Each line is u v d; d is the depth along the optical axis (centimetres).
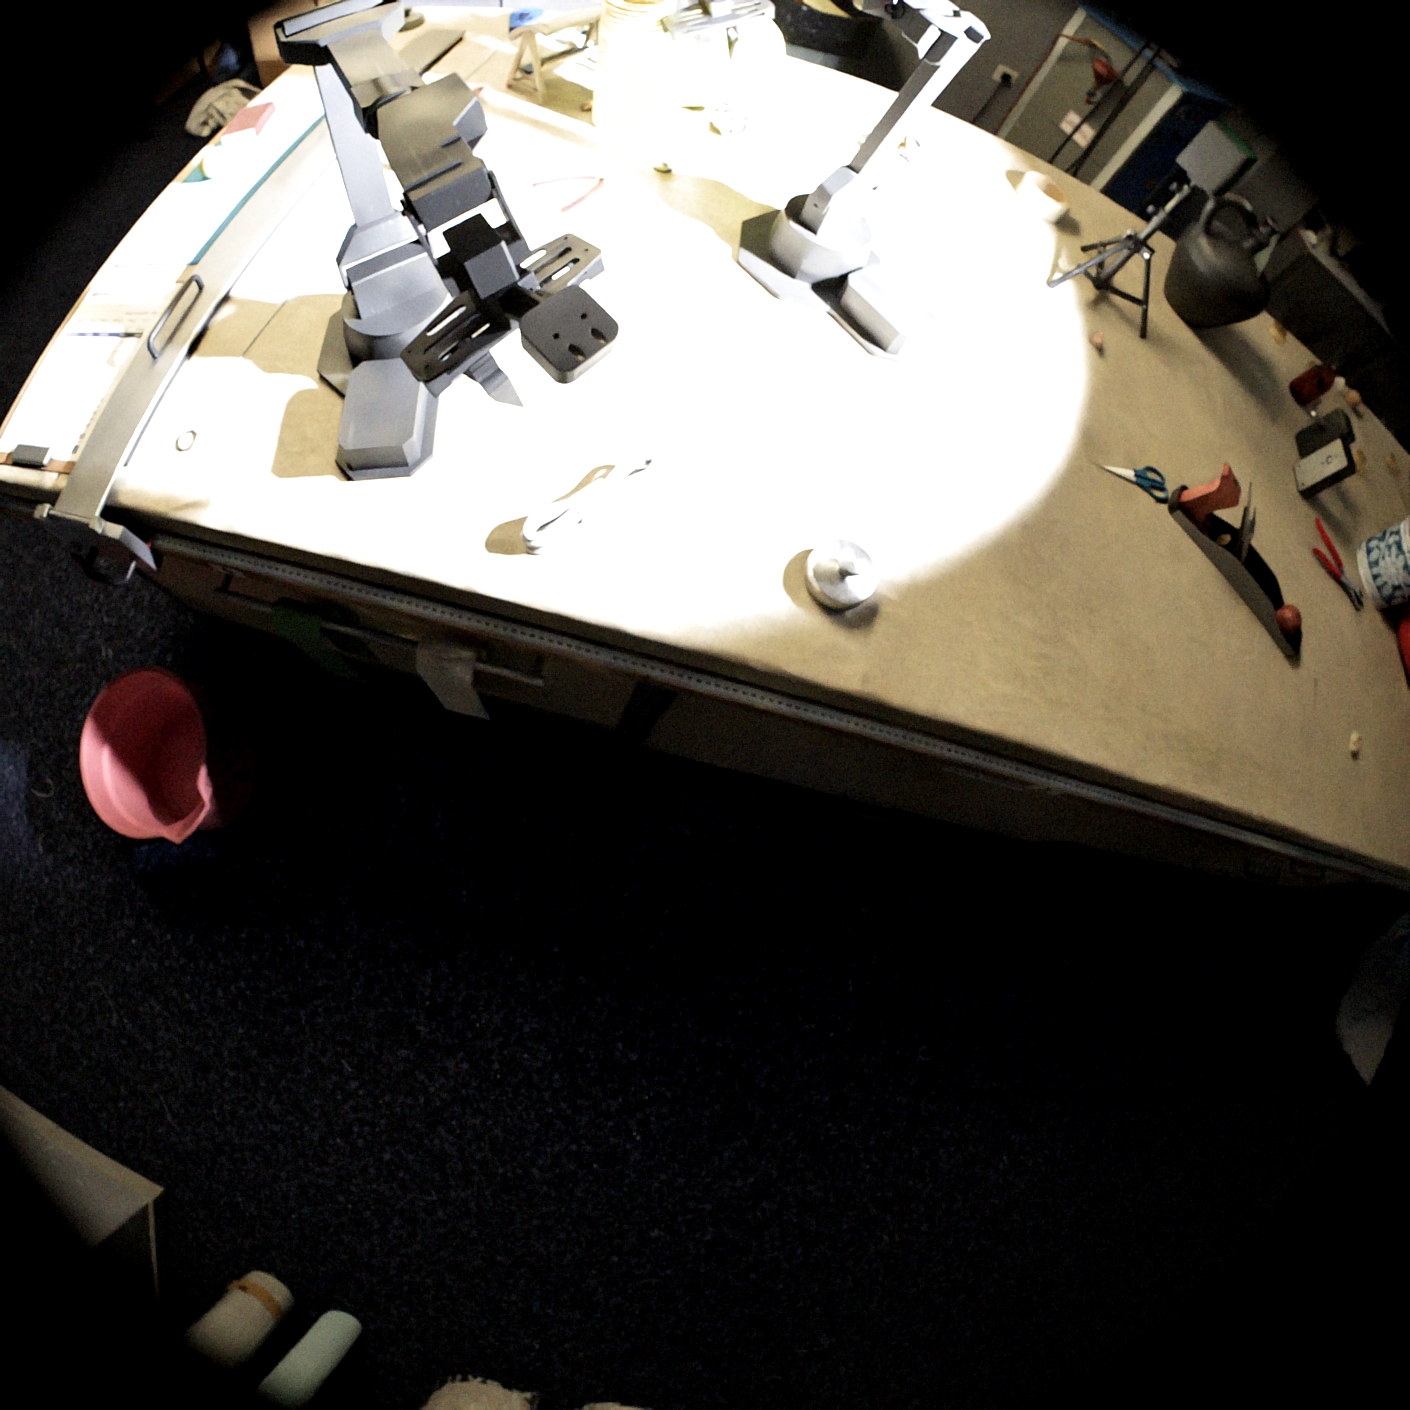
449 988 136.4
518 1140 131.9
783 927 150.9
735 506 75.9
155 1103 115.5
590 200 82.0
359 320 63.9
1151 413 93.5
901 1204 141.9
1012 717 77.1
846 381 82.1
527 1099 134.3
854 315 82.4
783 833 154.8
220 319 69.7
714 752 131.7
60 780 125.5
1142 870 170.1
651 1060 140.6
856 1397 126.8
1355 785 89.9
